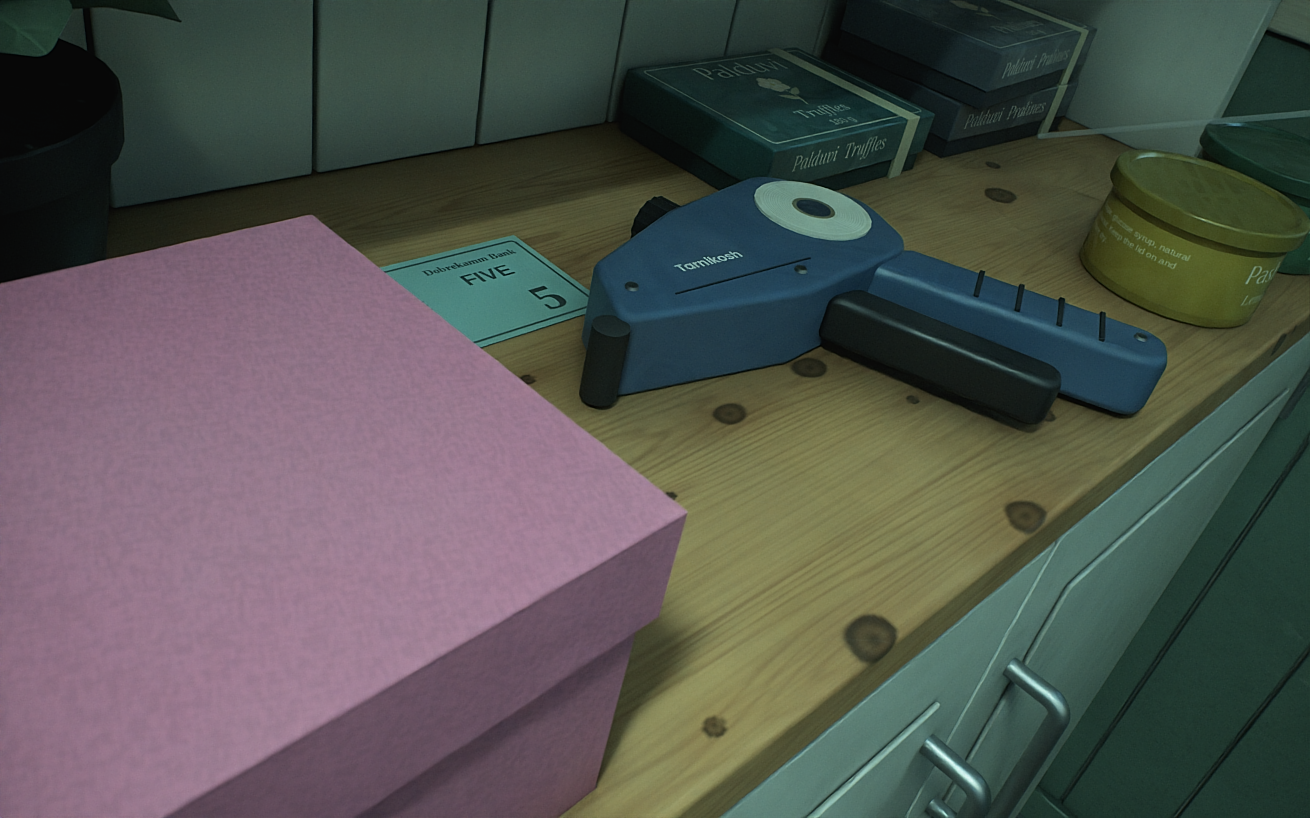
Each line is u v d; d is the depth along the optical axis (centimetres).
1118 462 42.8
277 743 15.2
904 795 49.4
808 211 47.3
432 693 17.5
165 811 14.1
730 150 54.9
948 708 45.3
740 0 63.4
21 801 13.9
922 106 66.8
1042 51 66.9
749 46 66.3
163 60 41.6
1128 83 75.3
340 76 47.4
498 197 51.0
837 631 32.1
